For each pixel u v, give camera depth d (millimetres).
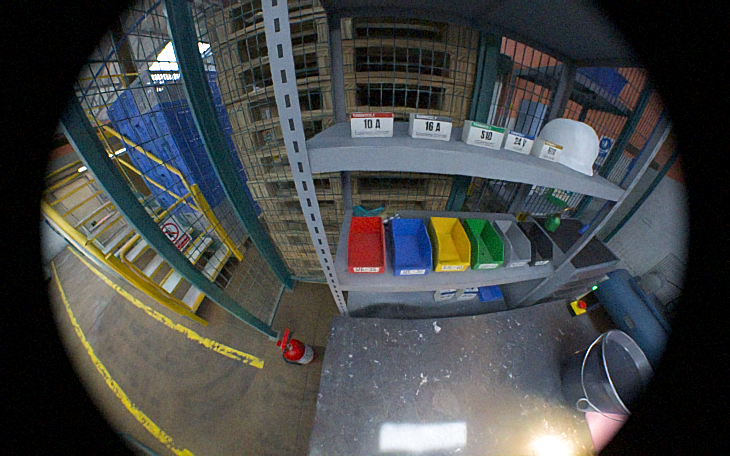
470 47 393
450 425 296
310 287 1558
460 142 309
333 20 332
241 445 484
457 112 582
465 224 631
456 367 440
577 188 239
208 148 587
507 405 297
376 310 876
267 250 1159
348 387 419
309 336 1189
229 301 730
